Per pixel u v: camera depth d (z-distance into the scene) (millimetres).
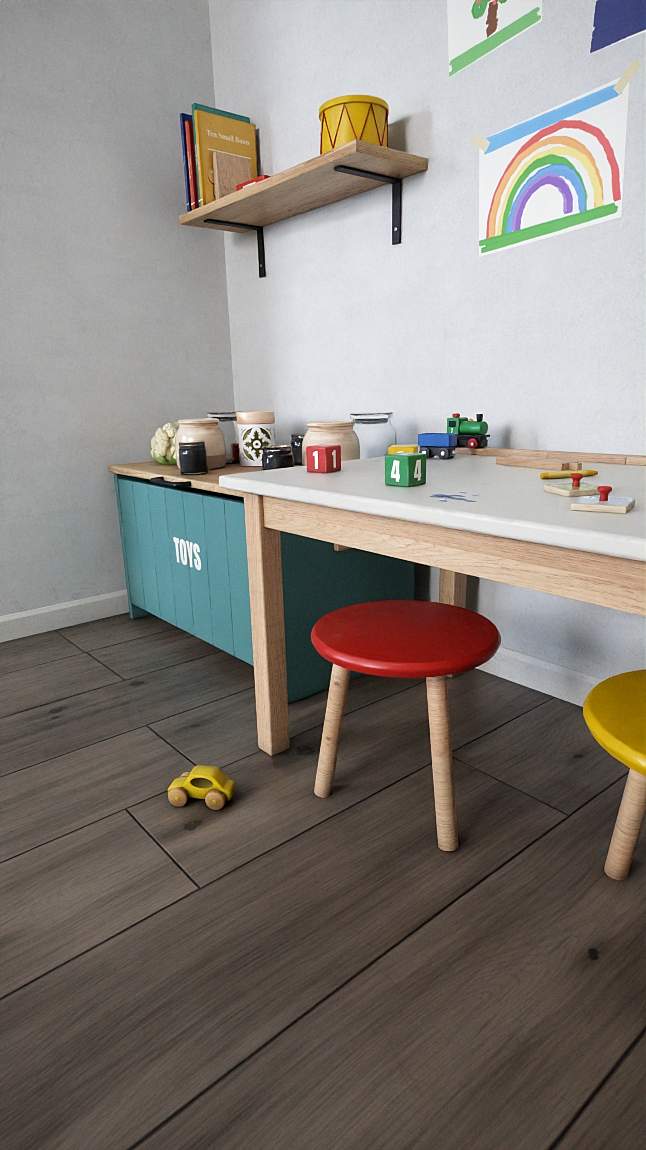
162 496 1726
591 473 994
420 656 924
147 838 1038
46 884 950
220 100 1967
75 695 1537
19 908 908
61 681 1614
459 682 1544
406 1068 683
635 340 1203
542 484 939
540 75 1246
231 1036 721
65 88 1737
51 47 1702
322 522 1016
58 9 1697
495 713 1395
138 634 1911
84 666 1698
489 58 1315
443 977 783
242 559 1485
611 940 830
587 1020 729
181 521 1673
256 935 849
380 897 905
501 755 1238
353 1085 668
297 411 1973
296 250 1841
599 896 899
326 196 1640
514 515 728
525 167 1296
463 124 1383
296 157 1772
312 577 1430
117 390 1965
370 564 1534
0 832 1066
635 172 1153
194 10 1903
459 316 1476
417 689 1514
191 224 1877
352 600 1520
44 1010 760
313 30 1644
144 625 1984
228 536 1512
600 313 1241
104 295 1891
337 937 843
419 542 870
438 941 833
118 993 776
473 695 1478
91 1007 761
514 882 926
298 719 1393
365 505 876
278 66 1759
